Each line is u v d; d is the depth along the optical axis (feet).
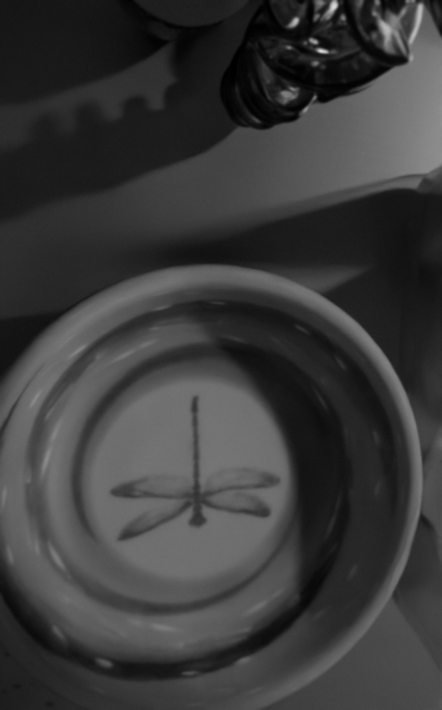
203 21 0.402
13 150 0.453
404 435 0.466
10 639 0.413
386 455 0.480
